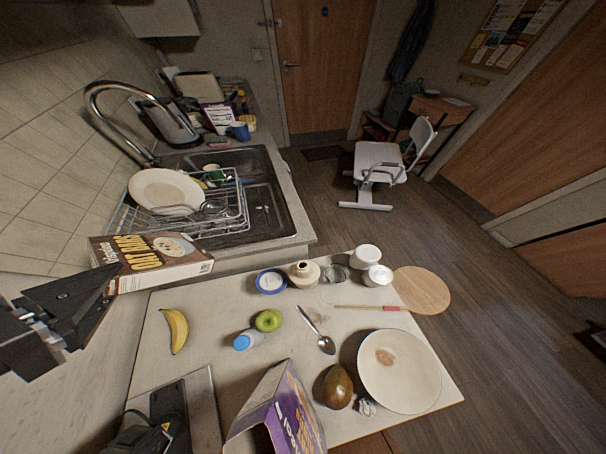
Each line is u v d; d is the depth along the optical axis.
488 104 1.299
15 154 0.385
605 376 0.962
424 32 1.532
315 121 2.275
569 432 0.838
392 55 1.807
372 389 0.392
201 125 1.022
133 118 0.810
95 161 0.562
